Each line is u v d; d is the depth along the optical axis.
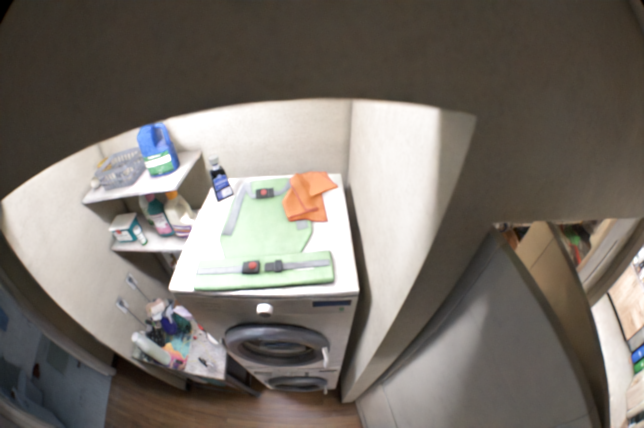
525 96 0.160
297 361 0.981
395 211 0.461
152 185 0.795
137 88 0.142
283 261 0.662
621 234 0.462
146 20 0.103
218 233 0.764
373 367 0.772
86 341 1.257
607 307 1.806
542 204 0.264
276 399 1.724
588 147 0.185
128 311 1.108
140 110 0.157
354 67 0.159
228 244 0.712
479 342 0.357
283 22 0.131
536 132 0.186
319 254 0.681
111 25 0.091
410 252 0.385
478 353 0.358
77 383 1.236
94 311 0.795
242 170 1.102
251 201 0.861
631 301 1.226
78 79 0.109
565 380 0.150
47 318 0.804
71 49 0.082
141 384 1.571
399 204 0.436
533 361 0.218
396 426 0.815
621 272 0.593
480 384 0.344
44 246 0.479
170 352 1.120
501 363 0.288
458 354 0.423
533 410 0.193
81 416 0.972
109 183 0.773
